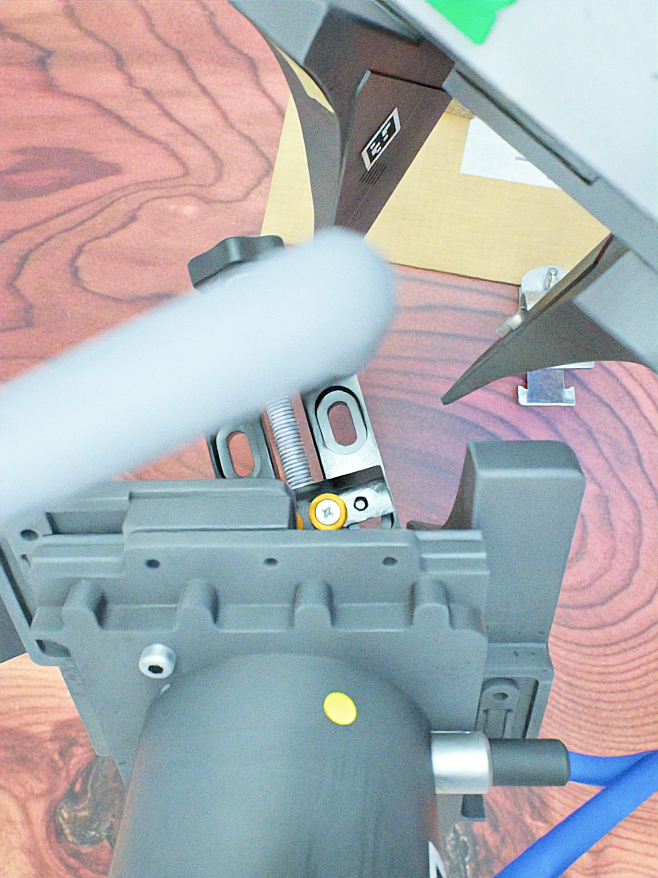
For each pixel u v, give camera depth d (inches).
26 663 18.01
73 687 6.92
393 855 4.21
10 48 18.54
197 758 4.52
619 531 16.63
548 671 6.17
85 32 18.34
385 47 5.80
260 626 4.87
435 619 4.73
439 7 2.70
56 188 18.30
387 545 4.62
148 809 4.47
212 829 4.12
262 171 17.75
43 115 18.39
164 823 4.29
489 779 5.31
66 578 4.88
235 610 4.99
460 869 16.78
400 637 4.85
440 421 17.13
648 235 4.31
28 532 5.38
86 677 5.21
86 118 18.27
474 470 5.29
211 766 4.43
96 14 18.32
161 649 4.94
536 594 5.95
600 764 5.38
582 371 16.82
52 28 18.43
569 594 16.70
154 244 17.98
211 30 17.99
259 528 4.86
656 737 16.41
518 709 6.67
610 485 16.68
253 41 17.87
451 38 2.77
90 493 5.10
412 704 5.25
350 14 4.99
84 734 17.80
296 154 17.51
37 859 17.83
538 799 16.64
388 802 4.44
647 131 2.51
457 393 8.49
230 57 17.92
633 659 16.52
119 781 17.68
